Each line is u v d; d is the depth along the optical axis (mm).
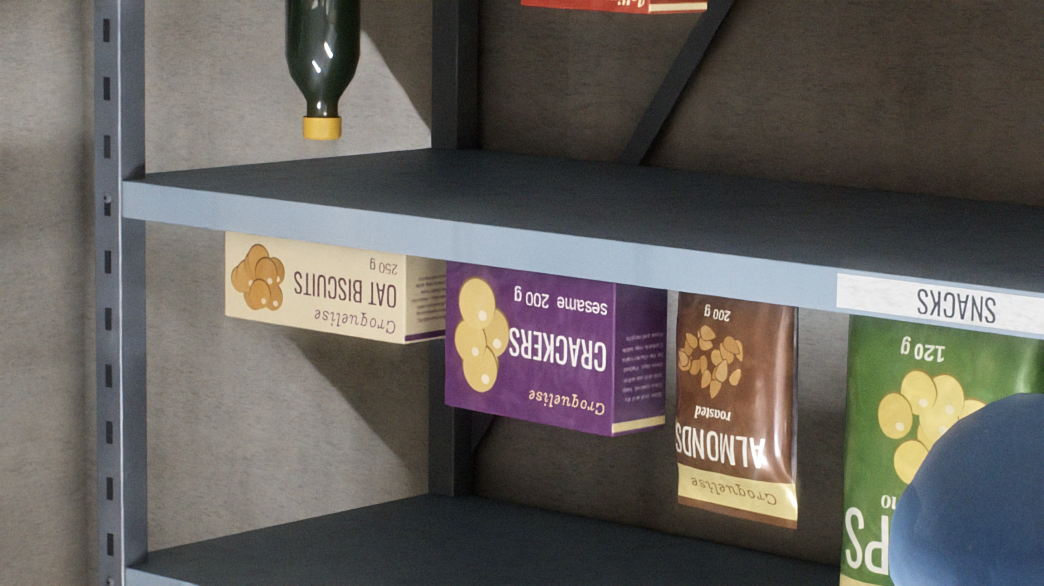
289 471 3222
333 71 2514
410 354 3091
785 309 2237
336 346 3157
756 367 2245
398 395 3108
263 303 2571
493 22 2973
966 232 2391
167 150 3289
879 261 2211
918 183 2679
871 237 2348
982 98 2627
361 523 2893
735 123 2799
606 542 2834
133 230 2664
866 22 2695
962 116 2642
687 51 2807
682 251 2263
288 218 2523
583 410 2354
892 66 2683
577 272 2330
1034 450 154
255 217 2547
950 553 154
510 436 3017
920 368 2150
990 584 153
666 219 2438
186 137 3268
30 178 3325
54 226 3358
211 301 3270
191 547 2780
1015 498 153
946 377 2140
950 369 2139
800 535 2802
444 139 2975
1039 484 153
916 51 2665
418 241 2432
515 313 2394
